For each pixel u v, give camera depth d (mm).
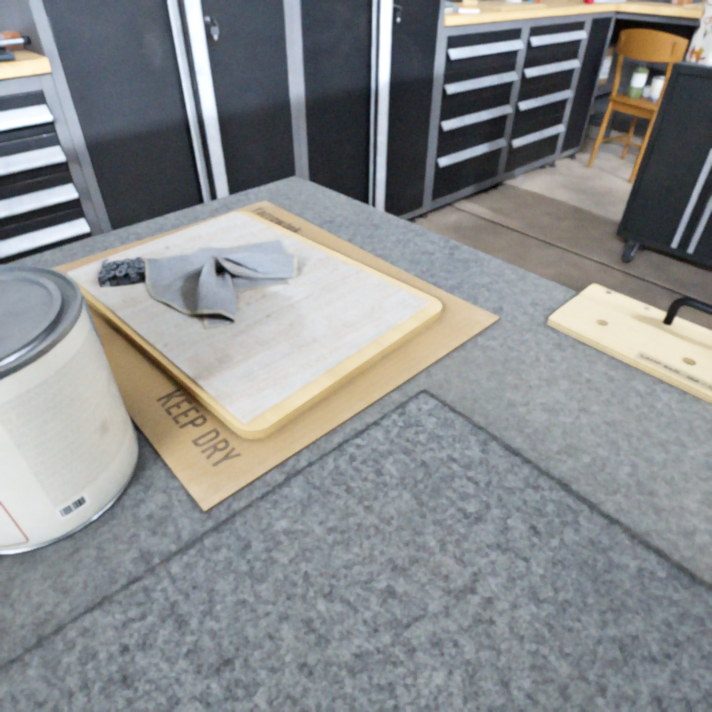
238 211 830
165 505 408
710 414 490
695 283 2249
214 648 319
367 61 1988
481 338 586
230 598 344
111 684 301
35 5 1226
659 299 2142
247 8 1581
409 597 344
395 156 2346
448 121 2469
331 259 695
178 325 572
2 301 356
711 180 1967
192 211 869
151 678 304
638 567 361
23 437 321
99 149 1484
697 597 344
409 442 455
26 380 308
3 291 368
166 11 1431
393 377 526
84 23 1313
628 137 3532
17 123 1295
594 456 449
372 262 720
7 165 1329
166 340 549
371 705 294
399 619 333
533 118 2984
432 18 2107
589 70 3163
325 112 1968
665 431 473
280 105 1822
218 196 1815
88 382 357
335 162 2121
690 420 484
